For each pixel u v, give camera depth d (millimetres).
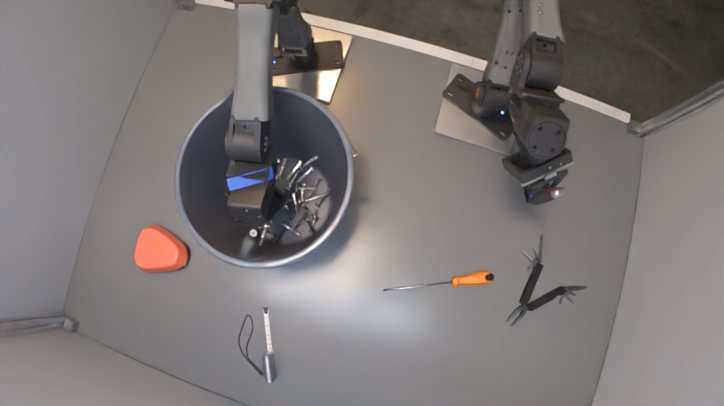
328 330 901
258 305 909
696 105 734
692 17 1838
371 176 951
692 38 1816
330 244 929
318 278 918
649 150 933
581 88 1758
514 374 886
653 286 790
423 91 982
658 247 809
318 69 970
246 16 545
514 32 738
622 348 832
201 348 893
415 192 946
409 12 1807
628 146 965
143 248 869
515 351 893
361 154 959
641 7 1837
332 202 929
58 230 830
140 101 981
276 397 879
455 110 963
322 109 687
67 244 874
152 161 957
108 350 872
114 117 933
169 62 996
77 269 917
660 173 865
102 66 824
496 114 952
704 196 690
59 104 727
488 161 957
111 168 955
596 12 1823
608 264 922
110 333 895
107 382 707
